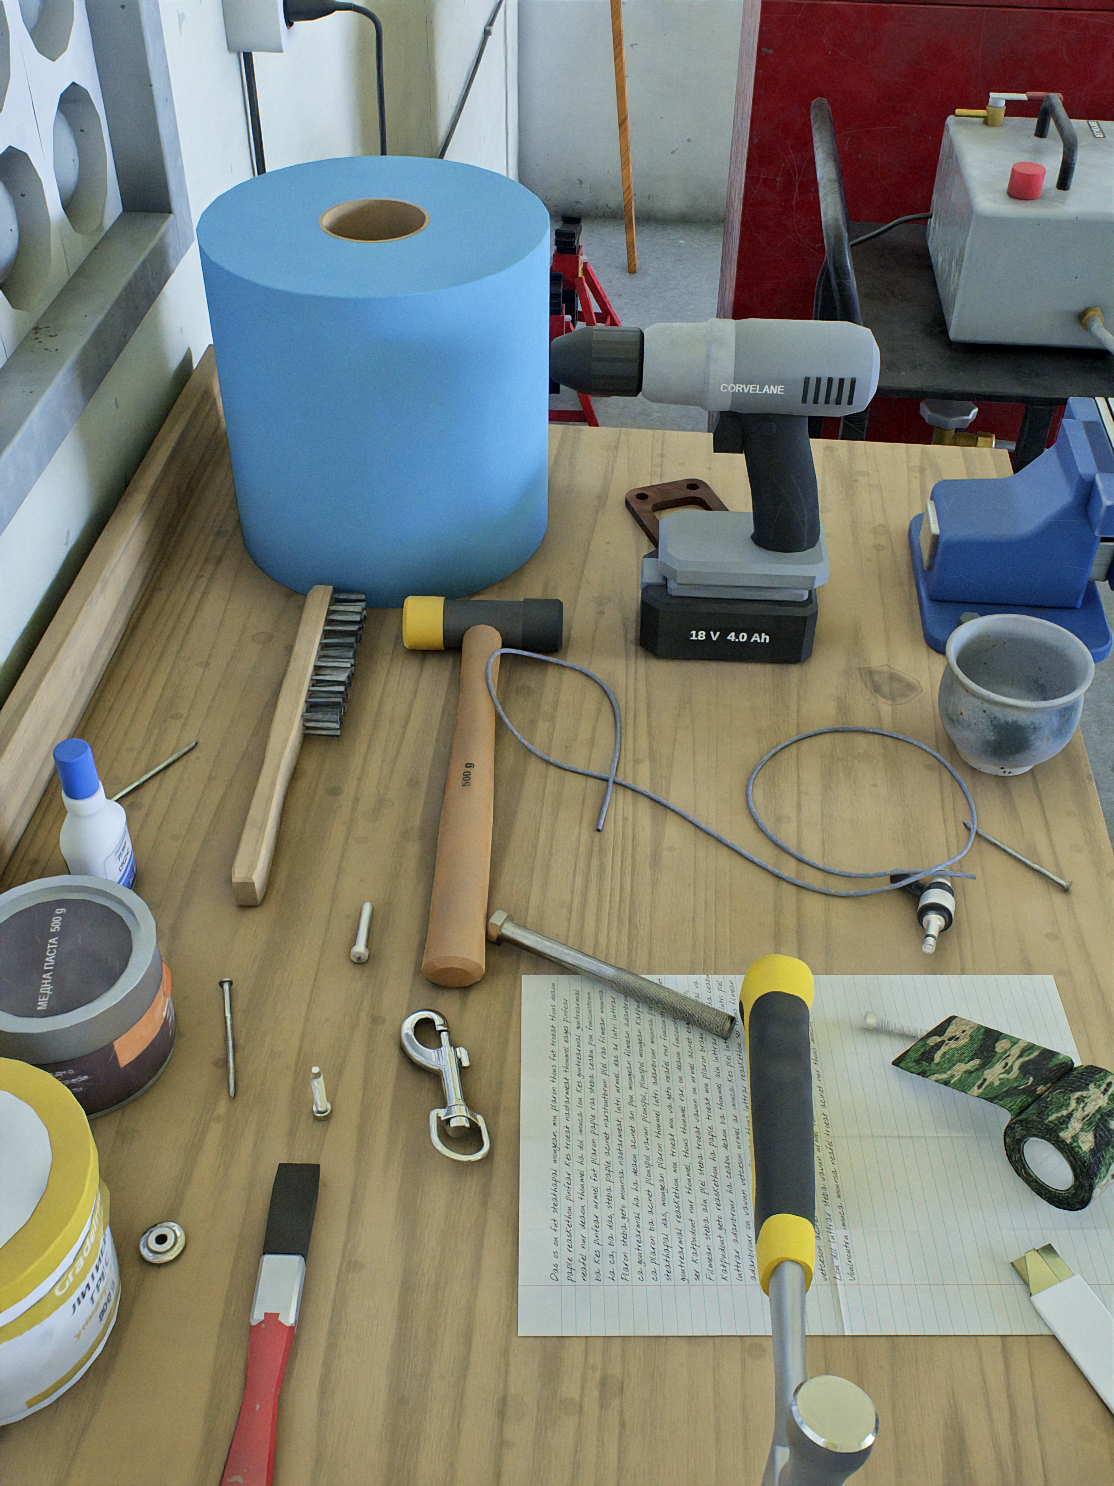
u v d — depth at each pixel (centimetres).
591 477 123.2
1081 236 140.9
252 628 107.5
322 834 92.1
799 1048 73.8
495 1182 74.1
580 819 93.3
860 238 166.1
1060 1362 67.5
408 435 100.4
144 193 117.3
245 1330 68.2
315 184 107.2
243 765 96.7
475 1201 73.3
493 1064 79.4
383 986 83.2
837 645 106.7
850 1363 67.4
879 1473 63.8
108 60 110.8
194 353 129.0
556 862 90.5
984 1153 75.5
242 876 86.1
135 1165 74.6
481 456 104.0
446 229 101.5
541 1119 76.7
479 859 87.4
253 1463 62.5
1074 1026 81.6
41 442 95.8
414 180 107.9
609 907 87.8
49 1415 65.3
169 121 115.4
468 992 83.0
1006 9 164.8
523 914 87.3
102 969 74.6
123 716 100.2
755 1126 70.1
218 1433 64.8
